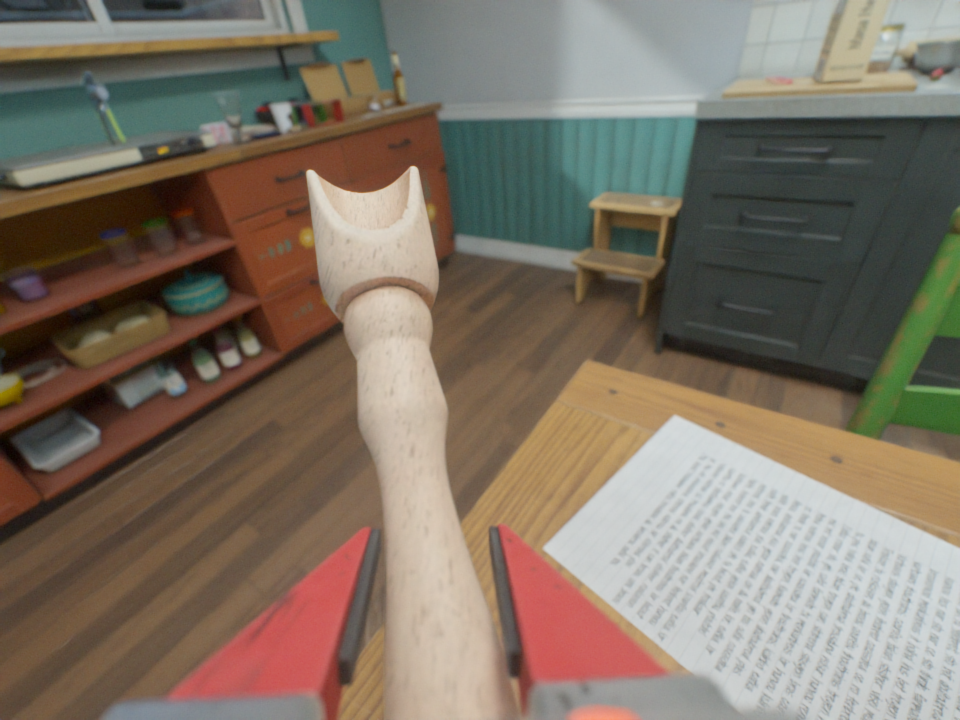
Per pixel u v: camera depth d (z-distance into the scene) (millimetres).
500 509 382
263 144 1556
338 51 2214
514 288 2404
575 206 2313
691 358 1754
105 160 1258
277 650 62
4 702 973
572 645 63
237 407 1764
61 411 1598
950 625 280
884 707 250
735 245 1425
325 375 1891
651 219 2073
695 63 1735
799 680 264
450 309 2274
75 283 1368
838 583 307
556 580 78
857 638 279
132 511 1380
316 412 1693
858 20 1089
